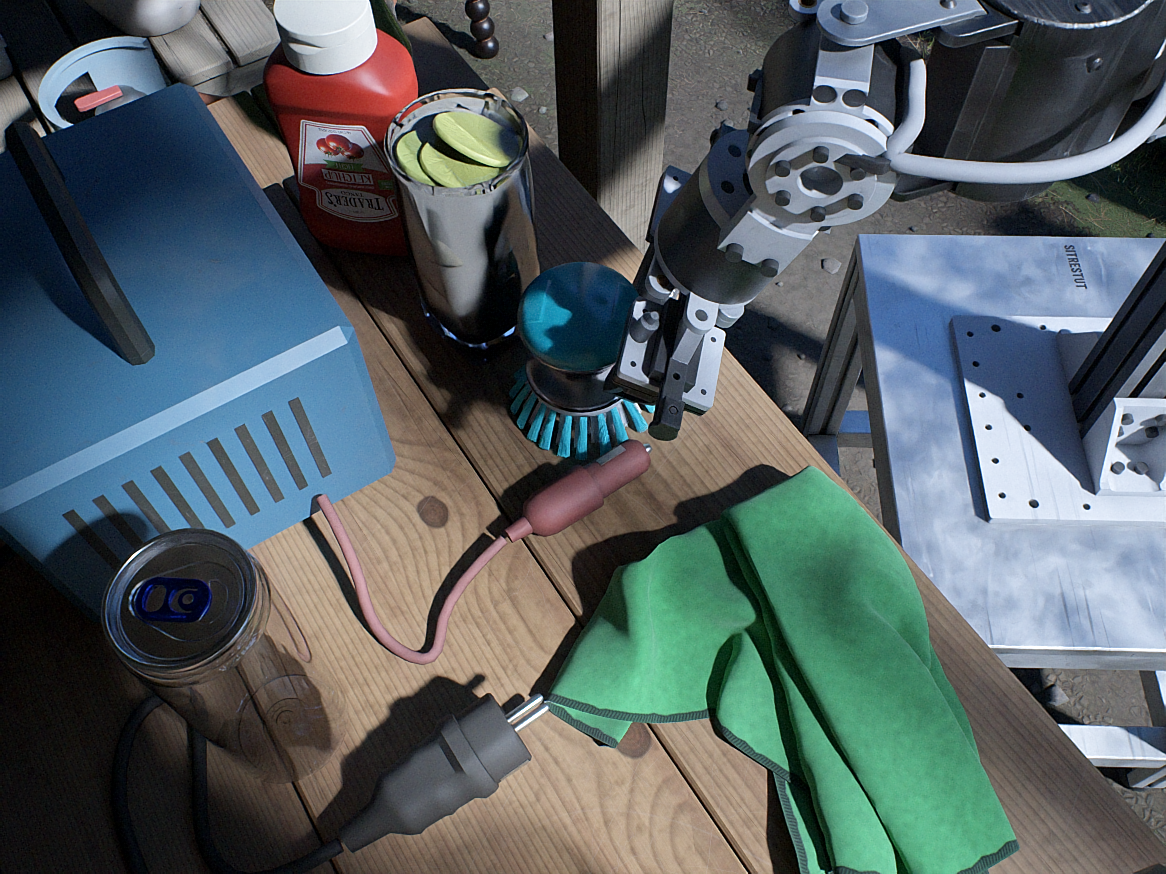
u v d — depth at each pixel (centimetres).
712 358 48.8
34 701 51.9
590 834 48.5
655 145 93.0
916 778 47.7
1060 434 96.0
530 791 49.5
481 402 60.7
